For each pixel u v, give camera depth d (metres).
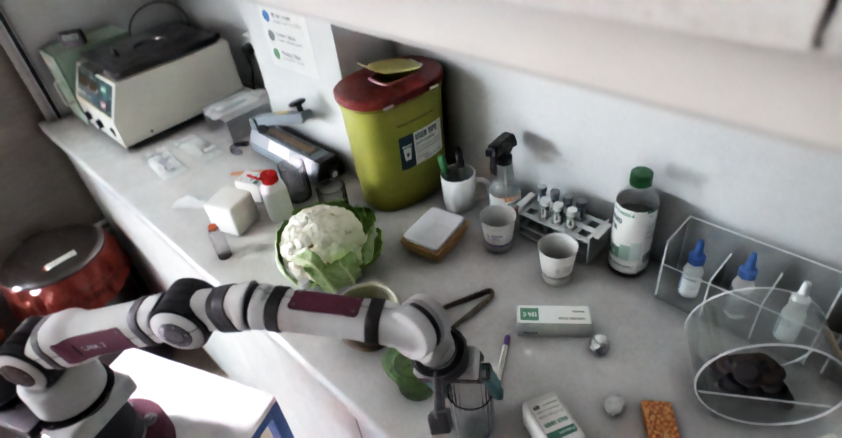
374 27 0.457
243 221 1.297
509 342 0.975
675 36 0.288
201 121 1.809
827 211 0.822
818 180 0.808
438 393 0.650
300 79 1.390
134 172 1.599
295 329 0.617
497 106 1.187
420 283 1.114
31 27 1.803
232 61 1.806
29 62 1.838
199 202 1.419
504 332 0.994
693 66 0.289
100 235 1.986
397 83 1.168
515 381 0.913
